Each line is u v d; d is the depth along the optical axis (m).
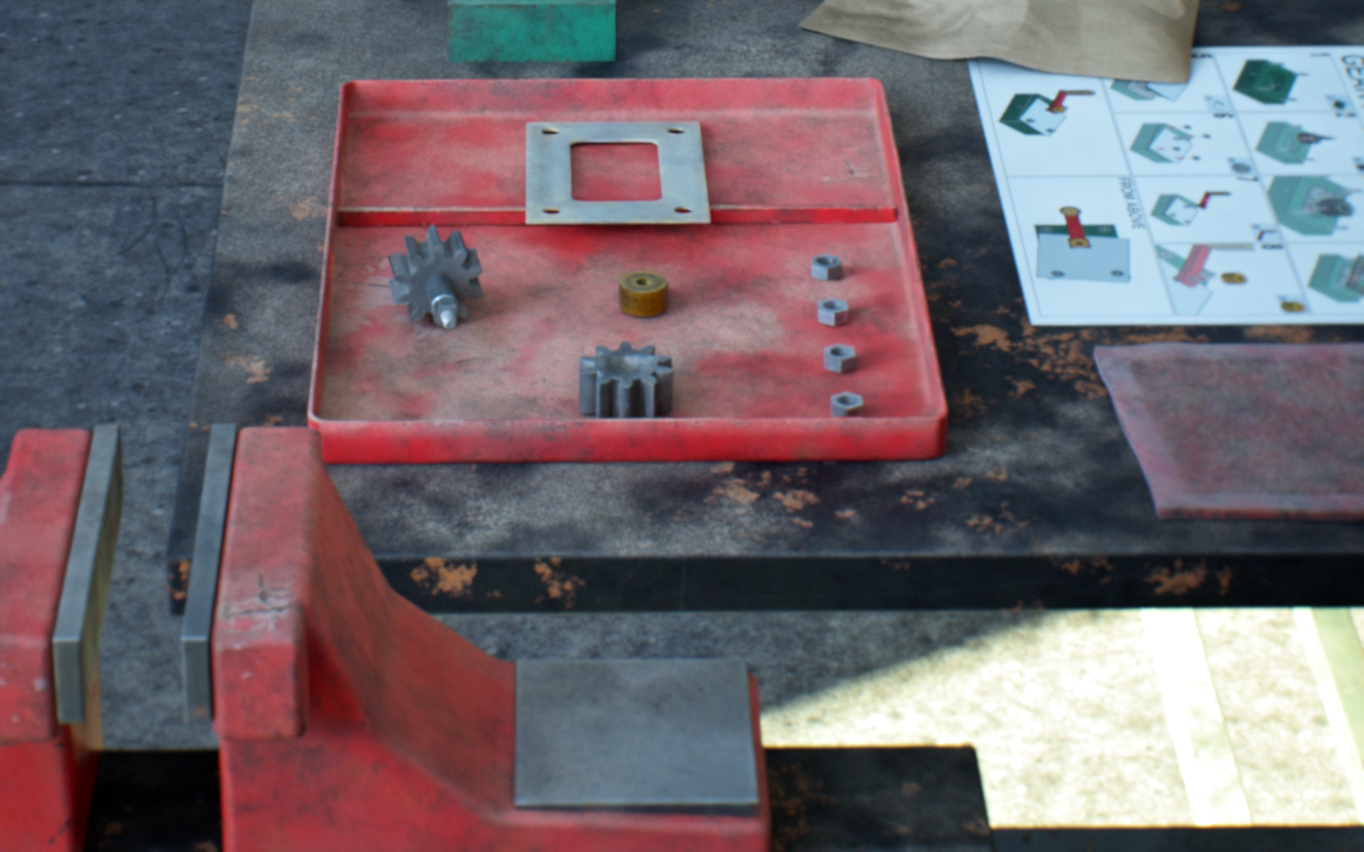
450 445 1.669
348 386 1.732
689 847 1.227
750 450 1.671
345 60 2.048
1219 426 1.692
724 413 1.709
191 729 2.980
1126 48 2.029
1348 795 2.899
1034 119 1.980
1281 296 1.808
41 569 1.208
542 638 3.092
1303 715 2.993
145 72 4.053
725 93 1.977
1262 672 3.046
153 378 3.471
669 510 1.640
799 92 1.977
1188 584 1.617
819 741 2.964
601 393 1.691
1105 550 1.612
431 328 1.780
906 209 1.842
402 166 1.930
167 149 3.889
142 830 1.257
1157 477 1.653
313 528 1.232
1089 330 1.781
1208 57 2.047
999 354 1.761
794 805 1.268
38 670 1.177
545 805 1.226
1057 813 2.880
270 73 2.033
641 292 1.781
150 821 1.261
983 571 1.614
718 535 1.622
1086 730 2.976
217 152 3.882
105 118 3.954
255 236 1.867
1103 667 3.053
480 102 1.978
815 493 1.652
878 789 1.276
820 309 1.778
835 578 1.615
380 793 1.218
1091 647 3.079
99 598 1.225
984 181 1.918
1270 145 1.952
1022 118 1.981
